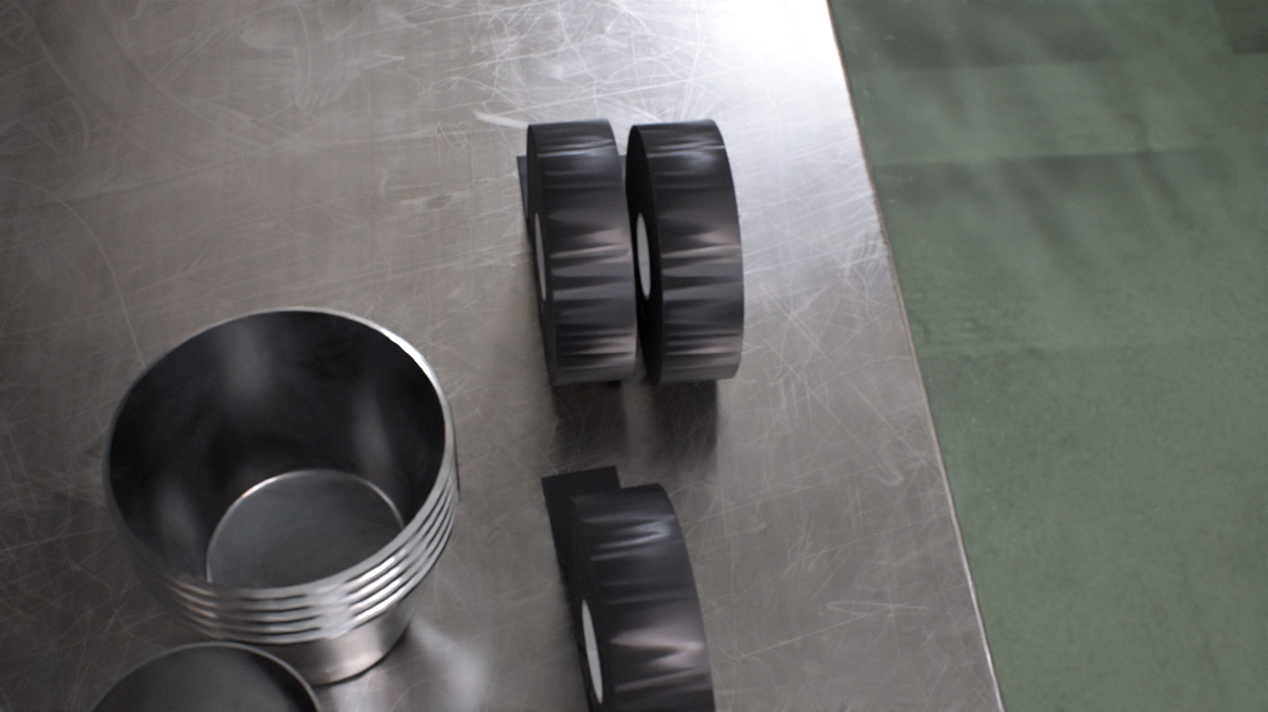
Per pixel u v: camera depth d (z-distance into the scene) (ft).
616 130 2.074
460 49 2.154
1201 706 4.927
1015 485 5.374
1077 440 5.484
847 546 1.726
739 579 1.700
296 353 1.575
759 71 2.142
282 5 2.196
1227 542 5.265
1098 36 6.648
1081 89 6.466
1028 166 6.215
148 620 1.657
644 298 1.798
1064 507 5.328
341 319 1.543
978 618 1.681
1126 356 5.695
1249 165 6.245
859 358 1.872
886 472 1.782
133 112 2.073
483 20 2.188
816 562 1.714
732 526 1.737
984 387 5.604
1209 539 5.270
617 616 1.369
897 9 6.715
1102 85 6.482
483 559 1.707
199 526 1.600
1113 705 4.923
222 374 1.563
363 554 1.615
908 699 1.625
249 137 2.052
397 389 1.557
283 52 2.143
